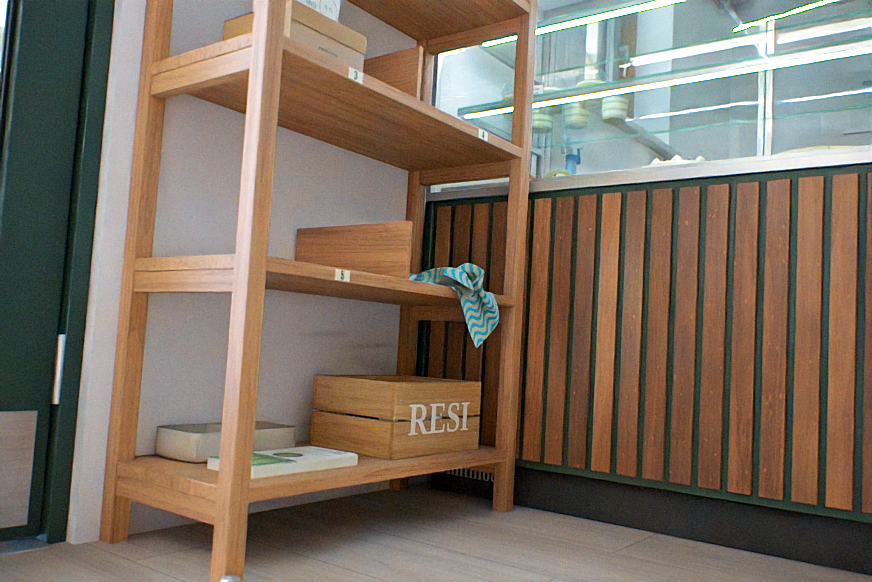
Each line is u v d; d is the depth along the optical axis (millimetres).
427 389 1344
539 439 1487
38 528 1085
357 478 1136
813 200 1229
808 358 1212
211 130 1277
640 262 1395
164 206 1207
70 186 1121
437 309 1617
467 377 1601
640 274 1393
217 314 1288
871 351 1160
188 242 1242
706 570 1145
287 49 1023
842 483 1167
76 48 1127
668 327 1357
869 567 1170
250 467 972
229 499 950
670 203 1372
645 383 1369
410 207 1680
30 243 1075
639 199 1408
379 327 1621
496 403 1553
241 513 961
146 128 1146
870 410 1154
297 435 1434
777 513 1255
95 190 1136
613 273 1425
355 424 1323
